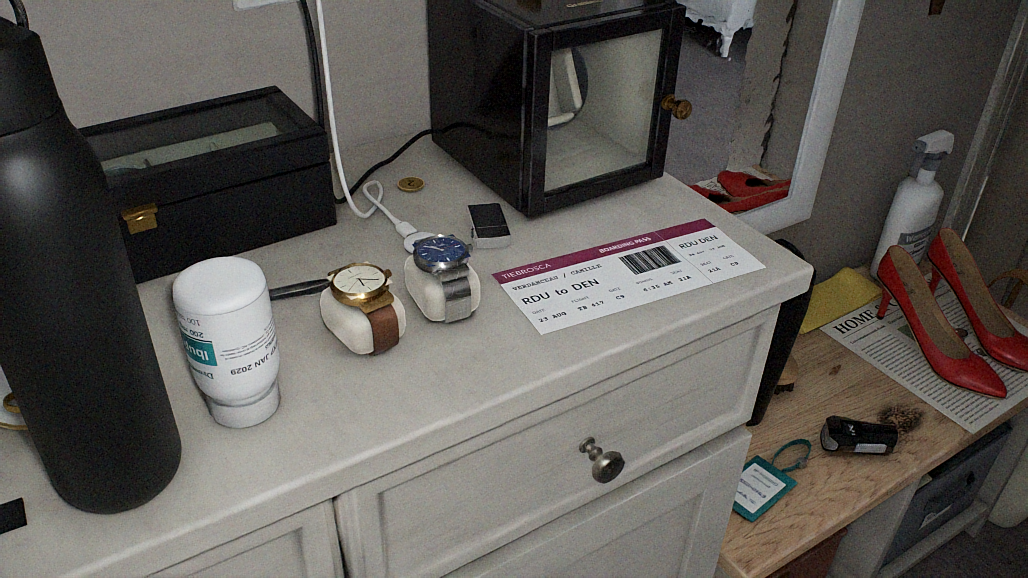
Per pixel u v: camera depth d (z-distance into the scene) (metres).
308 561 0.552
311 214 0.697
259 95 0.720
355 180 0.778
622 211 0.746
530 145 0.678
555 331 0.610
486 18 0.673
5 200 0.348
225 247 0.668
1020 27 1.412
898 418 1.206
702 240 0.710
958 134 1.509
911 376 1.277
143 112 0.722
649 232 0.719
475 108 0.734
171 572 0.490
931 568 1.549
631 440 0.701
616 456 0.641
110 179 0.599
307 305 0.627
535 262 0.678
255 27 0.737
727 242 0.709
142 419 0.443
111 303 0.402
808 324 1.366
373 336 0.565
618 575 0.825
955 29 1.331
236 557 0.520
